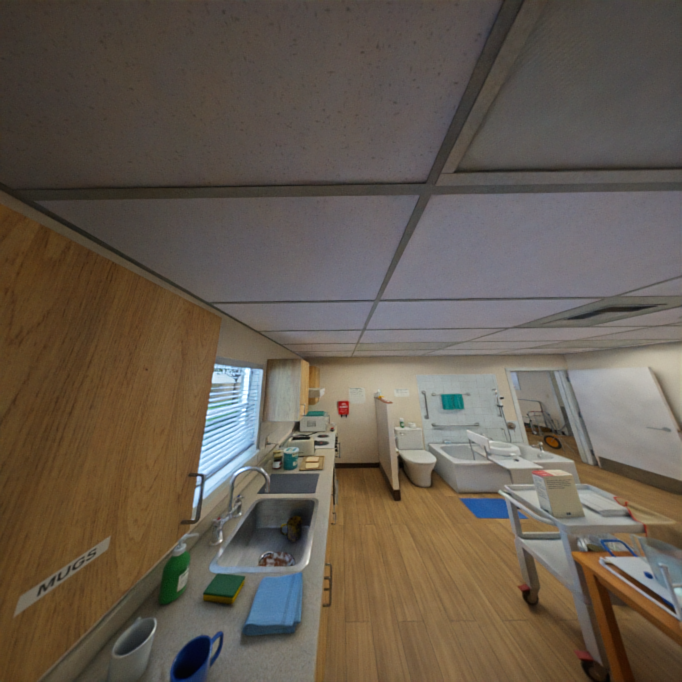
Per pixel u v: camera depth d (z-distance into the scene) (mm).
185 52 242
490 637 1055
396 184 406
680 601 705
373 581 1354
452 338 2016
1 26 223
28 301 234
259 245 589
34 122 306
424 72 261
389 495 2349
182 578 675
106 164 366
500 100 288
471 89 273
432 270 739
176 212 471
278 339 1959
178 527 437
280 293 919
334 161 366
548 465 2433
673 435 2315
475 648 1013
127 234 539
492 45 237
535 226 529
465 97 281
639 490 2388
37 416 238
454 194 434
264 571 746
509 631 1079
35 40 232
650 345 2558
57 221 487
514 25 223
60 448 257
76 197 425
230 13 217
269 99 284
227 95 279
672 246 617
